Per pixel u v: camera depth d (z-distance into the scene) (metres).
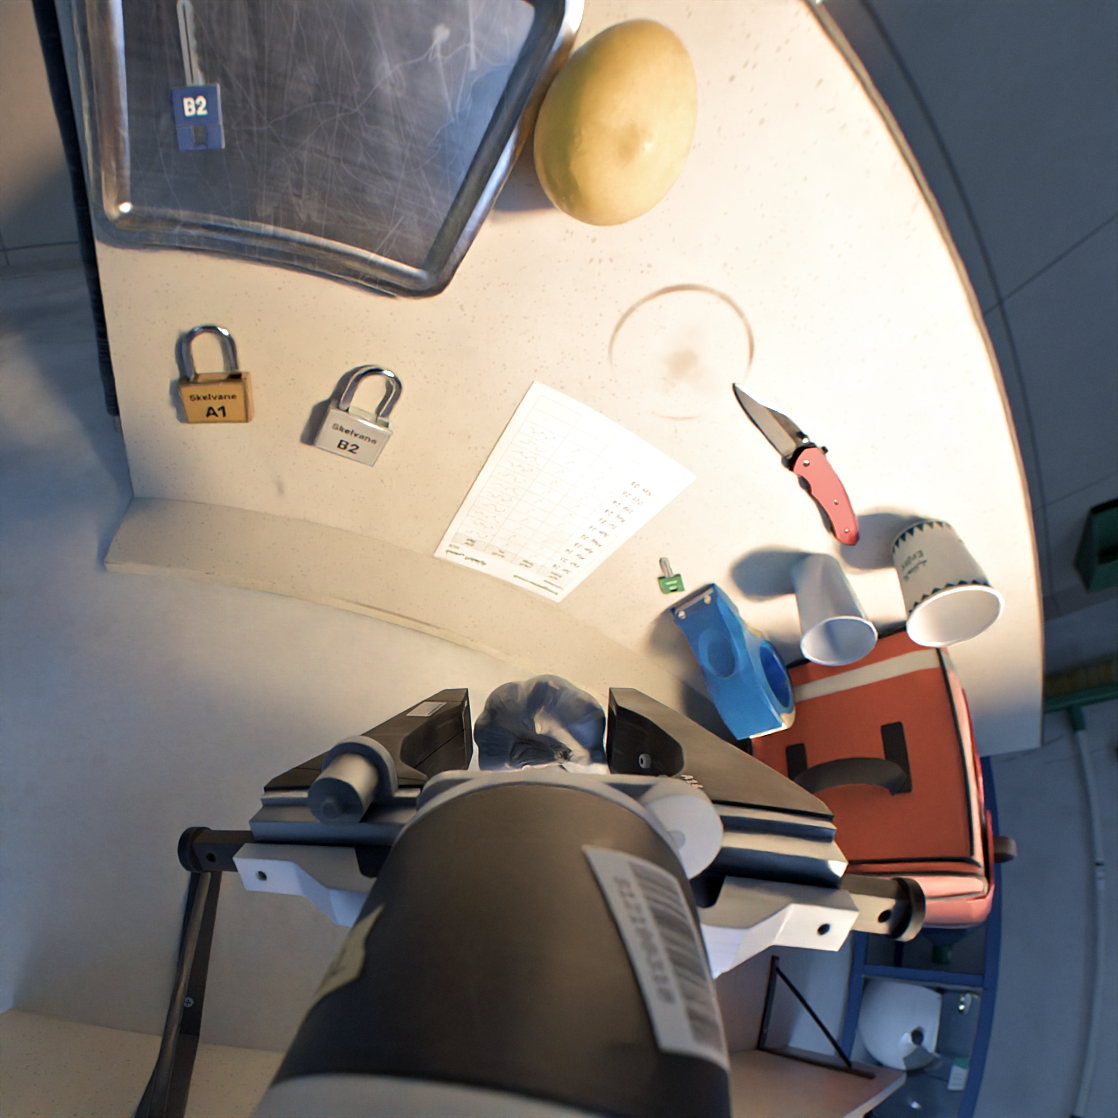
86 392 0.311
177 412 0.222
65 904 0.327
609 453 0.191
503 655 0.383
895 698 0.181
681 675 0.421
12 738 0.318
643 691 0.413
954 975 0.315
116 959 0.335
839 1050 0.344
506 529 0.306
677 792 0.051
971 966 0.424
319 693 0.362
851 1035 0.538
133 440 0.248
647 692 0.415
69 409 0.309
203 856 0.121
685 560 0.257
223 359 0.175
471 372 0.164
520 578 0.364
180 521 0.324
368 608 0.356
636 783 0.057
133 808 0.337
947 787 0.141
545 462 0.222
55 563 0.319
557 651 0.390
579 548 0.299
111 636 0.331
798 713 0.298
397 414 0.214
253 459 0.274
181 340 0.156
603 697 0.403
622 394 0.139
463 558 0.358
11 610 0.313
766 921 0.052
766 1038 0.493
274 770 0.356
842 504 0.109
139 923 0.338
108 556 0.313
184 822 0.344
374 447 0.237
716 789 0.068
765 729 0.298
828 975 0.549
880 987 0.513
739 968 0.469
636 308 0.079
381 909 0.052
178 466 0.281
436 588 0.366
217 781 0.348
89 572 0.325
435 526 0.325
